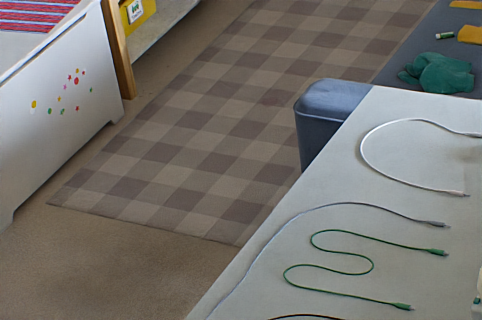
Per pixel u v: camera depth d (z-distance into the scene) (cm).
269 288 229.4
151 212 382.8
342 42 453.6
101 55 414.8
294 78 437.2
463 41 352.3
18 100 381.5
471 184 247.3
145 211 383.6
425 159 256.4
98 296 353.3
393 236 237.1
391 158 258.3
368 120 271.2
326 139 305.0
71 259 369.1
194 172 397.5
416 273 227.4
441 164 254.2
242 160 399.5
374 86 282.3
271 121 416.2
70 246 374.5
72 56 401.3
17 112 382.0
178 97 437.0
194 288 350.6
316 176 256.5
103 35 413.9
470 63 337.5
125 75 434.6
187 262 360.7
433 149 258.9
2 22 400.4
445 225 236.9
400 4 471.5
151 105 435.0
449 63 336.4
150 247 368.8
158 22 457.4
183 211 381.0
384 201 246.5
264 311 224.3
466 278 224.4
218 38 468.5
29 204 395.5
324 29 463.4
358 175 254.9
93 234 377.9
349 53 446.4
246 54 455.7
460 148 257.9
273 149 402.3
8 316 351.4
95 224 382.0
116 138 420.3
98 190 396.4
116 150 414.2
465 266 227.2
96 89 415.4
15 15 403.3
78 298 353.8
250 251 239.1
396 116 271.0
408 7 468.7
